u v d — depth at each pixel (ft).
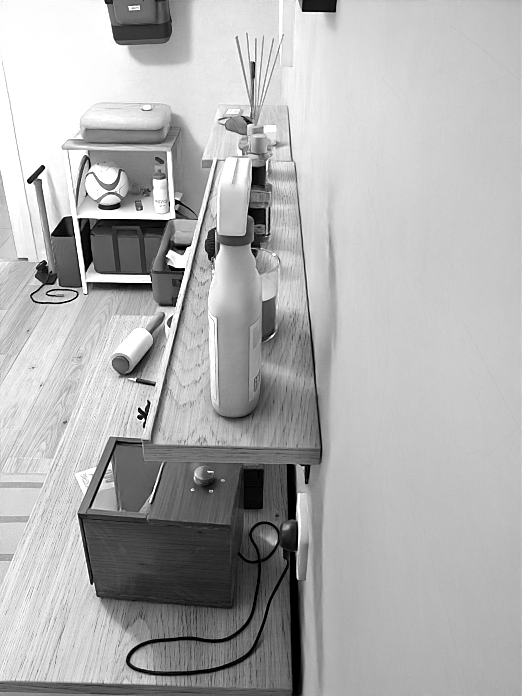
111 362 4.505
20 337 10.564
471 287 0.600
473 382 0.589
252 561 3.170
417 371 0.804
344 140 1.627
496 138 0.542
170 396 2.261
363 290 1.261
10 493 7.632
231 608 3.000
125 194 11.189
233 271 1.956
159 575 2.904
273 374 2.379
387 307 1.010
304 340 2.576
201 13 10.557
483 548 0.553
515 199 0.498
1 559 6.832
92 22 10.660
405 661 0.837
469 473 0.595
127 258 11.615
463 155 0.633
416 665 0.779
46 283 12.086
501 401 0.519
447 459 0.666
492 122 0.553
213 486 2.878
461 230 0.634
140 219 12.043
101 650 2.820
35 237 12.671
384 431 1.014
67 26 10.699
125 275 11.808
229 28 10.664
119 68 11.022
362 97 1.328
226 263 1.965
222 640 2.853
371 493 1.122
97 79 11.122
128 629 2.905
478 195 0.585
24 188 12.120
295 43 4.955
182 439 2.073
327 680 1.768
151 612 2.978
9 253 13.251
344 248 1.582
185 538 2.762
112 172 10.876
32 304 11.484
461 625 0.609
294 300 2.852
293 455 2.064
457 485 0.630
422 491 0.767
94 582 2.971
